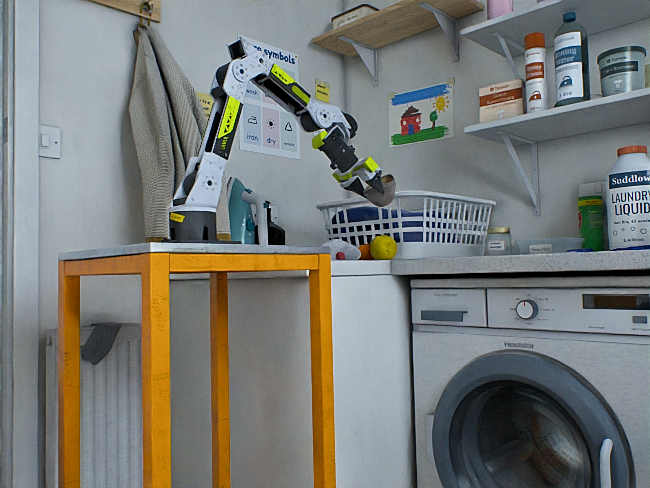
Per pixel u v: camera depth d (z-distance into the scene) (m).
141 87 1.721
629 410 1.187
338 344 1.380
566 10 1.639
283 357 1.398
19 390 1.533
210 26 2.048
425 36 2.249
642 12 1.664
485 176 2.060
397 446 1.516
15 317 1.536
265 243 1.823
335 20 2.360
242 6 2.155
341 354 1.385
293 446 1.367
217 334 1.430
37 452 1.557
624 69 1.497
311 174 2.363
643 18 1.704
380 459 1.466
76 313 1.201
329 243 1.537
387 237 1.619
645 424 1.166
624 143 1.745
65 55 1.680
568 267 1.213
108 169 1.754
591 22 1.723
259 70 1.303
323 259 1.181
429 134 2.225
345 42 2.335
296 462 1.359
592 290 1.236
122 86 1.800
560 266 1.224
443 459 1.430
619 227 1.521
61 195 1.651
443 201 1.763
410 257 1.713
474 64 2.099
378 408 1.471
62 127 1.663
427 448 1.484
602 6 1.620
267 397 1.435
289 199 2.270
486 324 1.407
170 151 1.594
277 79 1.337
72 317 1.195
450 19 2.136
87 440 1.569
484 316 1.408
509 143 1.810
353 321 1.421
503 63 2.021
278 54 2.268
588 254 1.185
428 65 2.236
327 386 1.169
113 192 1.761
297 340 1.365
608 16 1.685
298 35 2.353
